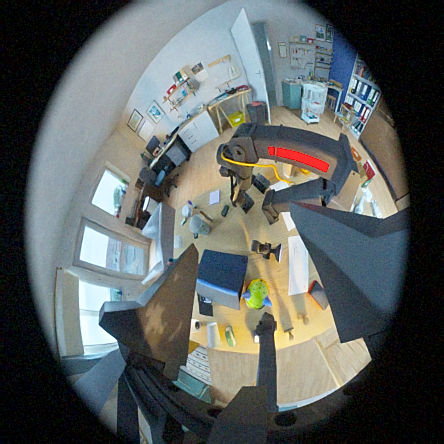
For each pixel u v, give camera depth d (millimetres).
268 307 312
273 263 360
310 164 91
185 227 666
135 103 928
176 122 1908
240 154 190
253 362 596
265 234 412
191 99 1475
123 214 1595
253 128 143
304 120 993
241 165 219
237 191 309
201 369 788
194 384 563
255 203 472
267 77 1406
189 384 544
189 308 54
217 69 895
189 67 767
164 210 1011
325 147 52
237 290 278
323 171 74
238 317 359
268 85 1688
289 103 1098
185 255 65
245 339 303
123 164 1566
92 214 735
